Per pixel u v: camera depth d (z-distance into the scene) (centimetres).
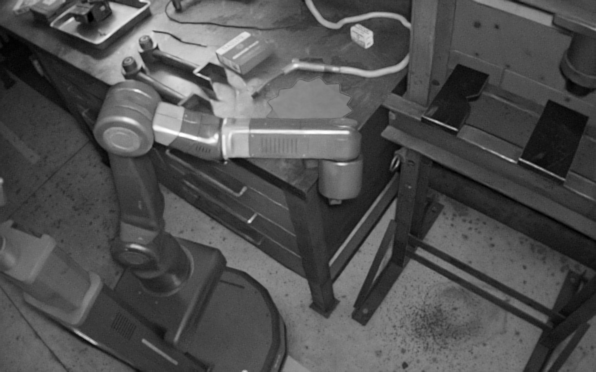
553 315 147.7
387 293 177.4
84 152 247.6
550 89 126.5
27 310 191.3
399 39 130.5
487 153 102.0
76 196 228.8
